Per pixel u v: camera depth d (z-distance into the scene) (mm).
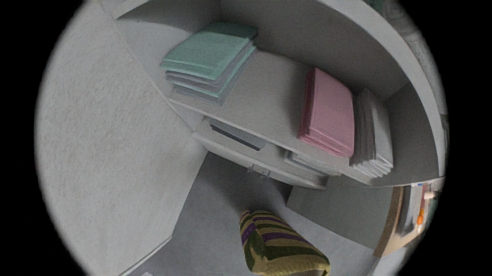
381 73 199
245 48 246
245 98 312
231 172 1026
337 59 286
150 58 188
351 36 183
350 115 246
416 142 97
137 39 129
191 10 192
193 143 720
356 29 152
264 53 383
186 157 693
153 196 447
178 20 185
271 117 297
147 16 111
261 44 385
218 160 1053
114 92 164
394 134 199
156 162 421
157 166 435
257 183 1003
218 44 217
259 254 297
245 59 304
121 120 212
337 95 264
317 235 825
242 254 776
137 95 236
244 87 324
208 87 230
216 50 209
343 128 232
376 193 230
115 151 213
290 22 256
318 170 481
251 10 260
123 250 209
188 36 252
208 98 268
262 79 337
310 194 687
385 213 150
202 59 199
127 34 102
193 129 563
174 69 201
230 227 869
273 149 580
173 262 674
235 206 934
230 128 481
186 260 707
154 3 99
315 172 518
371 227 174
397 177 147
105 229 151
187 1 158
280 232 458
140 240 348
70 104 62
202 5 206
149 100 287
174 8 148
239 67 294
